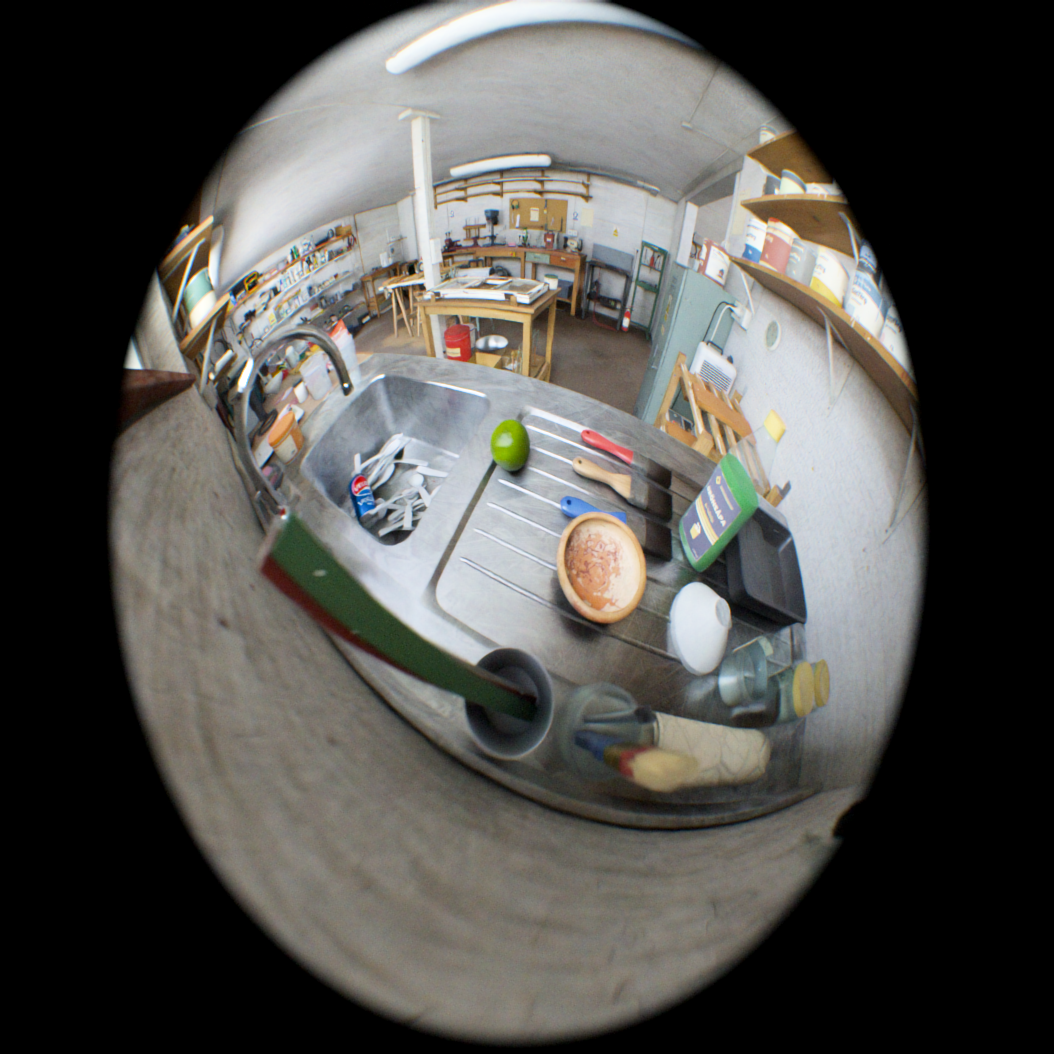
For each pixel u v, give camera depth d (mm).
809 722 133
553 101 459
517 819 114
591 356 2567
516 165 1604
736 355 737
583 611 266
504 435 366
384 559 334
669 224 1956
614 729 232
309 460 469
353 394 574
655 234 2194
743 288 590
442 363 619
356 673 198
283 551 61
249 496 324
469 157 1490
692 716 229
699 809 134
